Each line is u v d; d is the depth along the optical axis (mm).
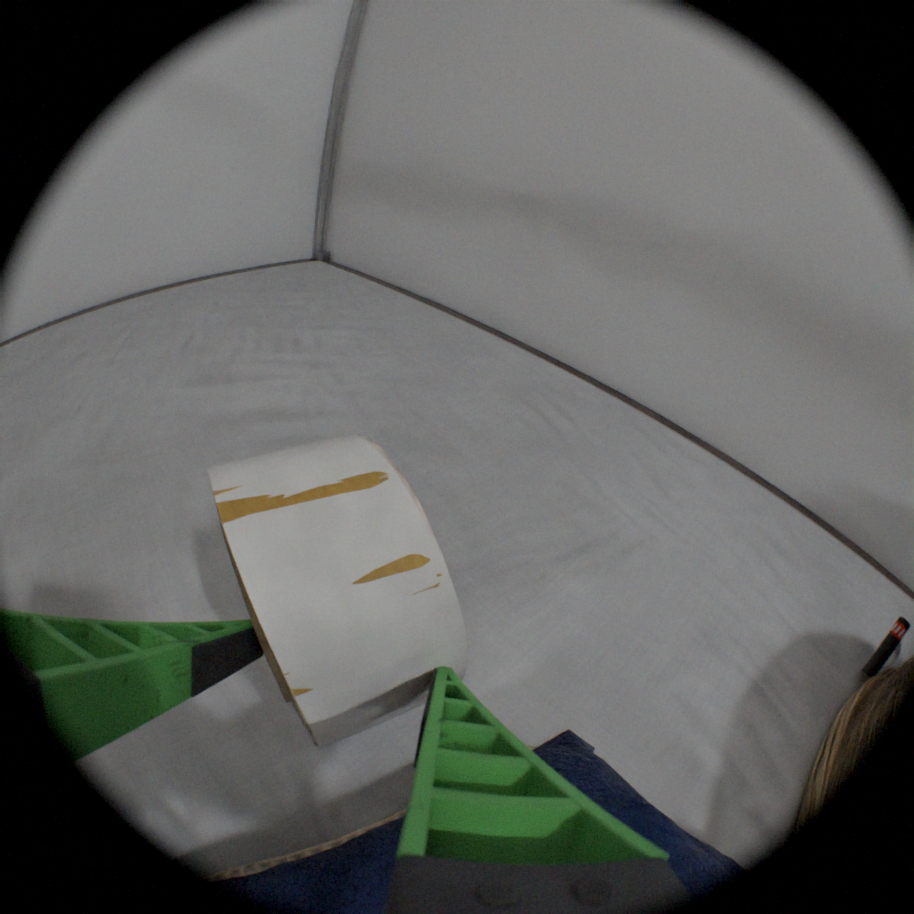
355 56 531
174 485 247
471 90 437
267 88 490
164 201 493
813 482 341
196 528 224
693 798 138
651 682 194
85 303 473
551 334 508
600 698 185
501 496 297
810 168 238
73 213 377
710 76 256
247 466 125
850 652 208
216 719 142
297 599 101
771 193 278
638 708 181
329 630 103
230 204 586
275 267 689
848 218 233
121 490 230
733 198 307
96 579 174
